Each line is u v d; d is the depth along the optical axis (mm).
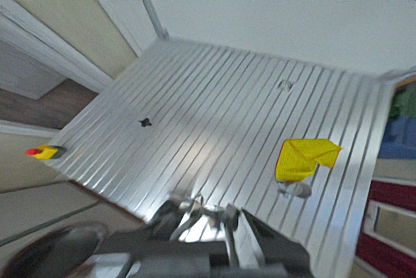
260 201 370
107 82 952
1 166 709
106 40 802
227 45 579
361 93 451
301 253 64
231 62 556
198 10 481
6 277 443
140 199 389
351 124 416
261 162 397
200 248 56
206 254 54
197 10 482
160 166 420
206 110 482
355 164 373
